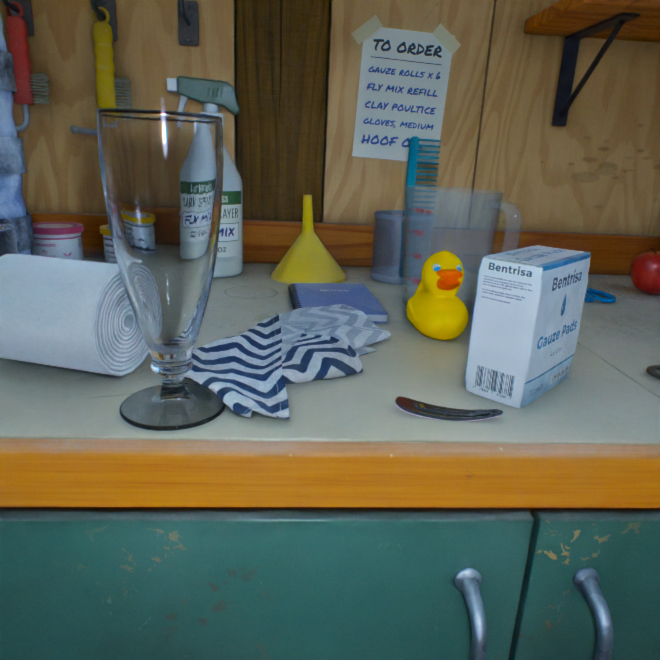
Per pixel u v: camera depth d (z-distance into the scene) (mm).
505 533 416
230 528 400
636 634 455
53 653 425
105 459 343
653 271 807
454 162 914
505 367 425
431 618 436
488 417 402
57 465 343
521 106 893
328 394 437
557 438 384
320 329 552
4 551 394
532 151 916
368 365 501
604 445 378
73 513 396
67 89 846
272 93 864
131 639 425
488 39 860
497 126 901
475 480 364
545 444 375
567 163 926
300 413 403
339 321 594
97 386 432
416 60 862
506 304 414
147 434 364
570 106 898
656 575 437
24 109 826
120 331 436
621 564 431
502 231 936
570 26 799
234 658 437
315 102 872
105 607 414
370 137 893
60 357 423
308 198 798
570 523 416
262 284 784
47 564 400
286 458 351
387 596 427
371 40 850
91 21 820
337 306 638
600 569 432
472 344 441
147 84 850
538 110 897
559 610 442
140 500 354
